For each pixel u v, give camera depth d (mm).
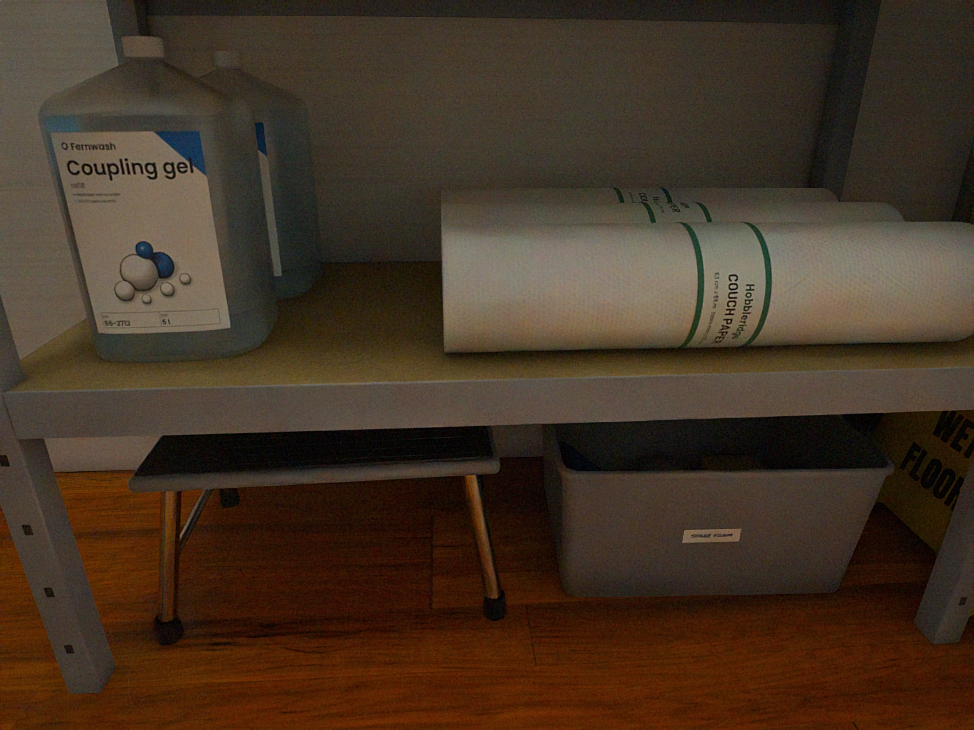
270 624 768
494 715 656
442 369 589
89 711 655
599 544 770
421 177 944
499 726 645
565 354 625
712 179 977
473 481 726
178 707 661
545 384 570
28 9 823
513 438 1113
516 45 884
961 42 924
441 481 1058
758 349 639
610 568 788
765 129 953
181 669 706
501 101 911
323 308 756
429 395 566
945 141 979
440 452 709
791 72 924
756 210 715
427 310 751
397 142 923
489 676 701
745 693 681
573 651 733
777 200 830
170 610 728
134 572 850
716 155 963
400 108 905
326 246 974
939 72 938
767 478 731
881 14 902
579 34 884
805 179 987
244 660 718
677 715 656
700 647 739
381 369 588
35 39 837
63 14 829
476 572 856
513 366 596
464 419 578
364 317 726
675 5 860
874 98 947
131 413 552
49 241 940
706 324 587
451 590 824
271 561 873
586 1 850
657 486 732
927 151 983
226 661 717
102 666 679
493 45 882
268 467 681
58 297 973
